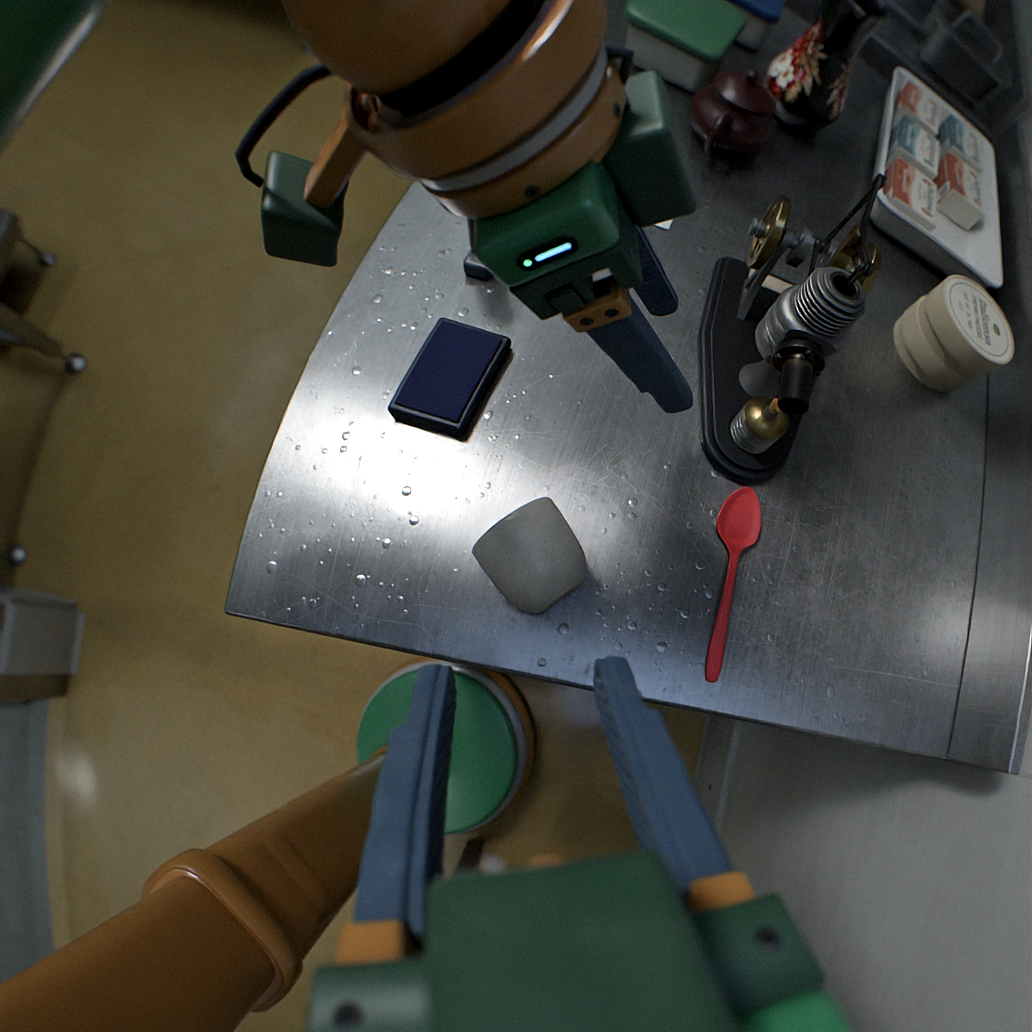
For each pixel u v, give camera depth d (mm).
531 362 280
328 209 75
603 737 1162
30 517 491
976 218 415
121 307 512
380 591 259
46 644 503
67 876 572
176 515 670
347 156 62
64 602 546
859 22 207
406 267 229
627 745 125
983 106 442
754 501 346
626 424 313
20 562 488
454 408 252
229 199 568
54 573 535
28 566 502
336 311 215
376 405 241
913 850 559
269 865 320
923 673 437
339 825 477
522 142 63
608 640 324
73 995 112
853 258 279
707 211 314
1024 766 439
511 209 80
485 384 262
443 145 55
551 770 1117
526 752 983
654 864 58
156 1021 145
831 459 382
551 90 53
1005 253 429
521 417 283
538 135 63
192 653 724
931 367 392
